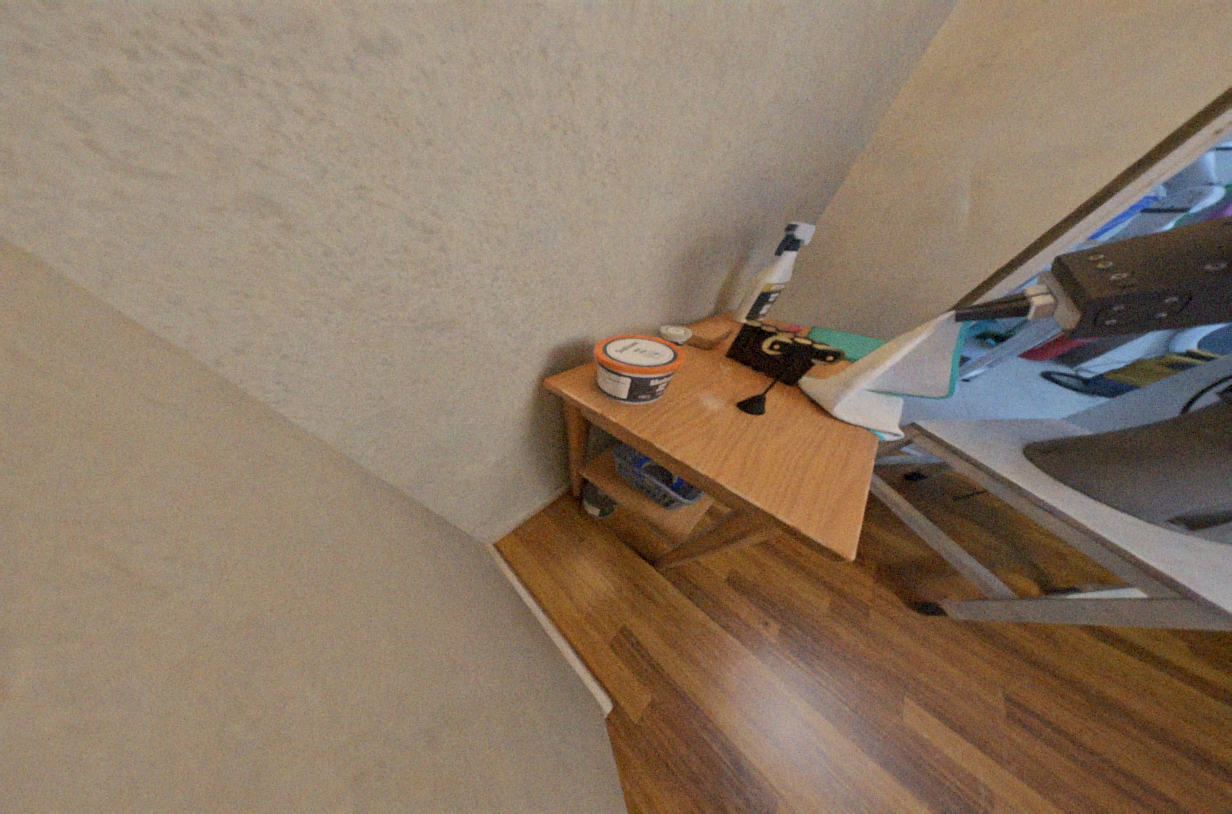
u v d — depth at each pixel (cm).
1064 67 49.2
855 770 41.6
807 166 53.7
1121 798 40.8
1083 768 42.9
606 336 43.8
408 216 18.2
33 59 9.2
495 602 33.9
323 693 8.3
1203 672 53.7
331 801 6.6
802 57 33.6
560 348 37.9
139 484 8.2
